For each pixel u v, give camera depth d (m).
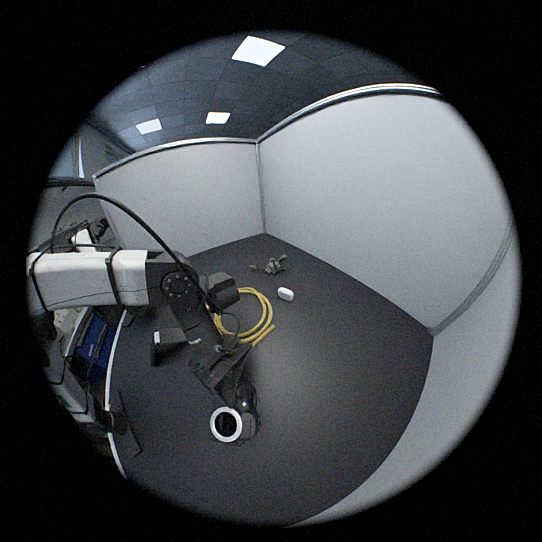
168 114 0.787
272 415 0.162
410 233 0.231
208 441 0.109
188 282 0.125
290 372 0.231
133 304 0.084
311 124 0.277
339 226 0.440
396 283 0.320
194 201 0.585
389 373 0.184
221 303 0.193
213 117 1.465
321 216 0.492
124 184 0.285
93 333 0.293
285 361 0.252
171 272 0.110
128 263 0.073
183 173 0.459
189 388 0.191
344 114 0.175
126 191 0.312
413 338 0.230
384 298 0.370
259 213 0.884
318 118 0.242
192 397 0.176
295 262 0.594
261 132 2.668
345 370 0.218
